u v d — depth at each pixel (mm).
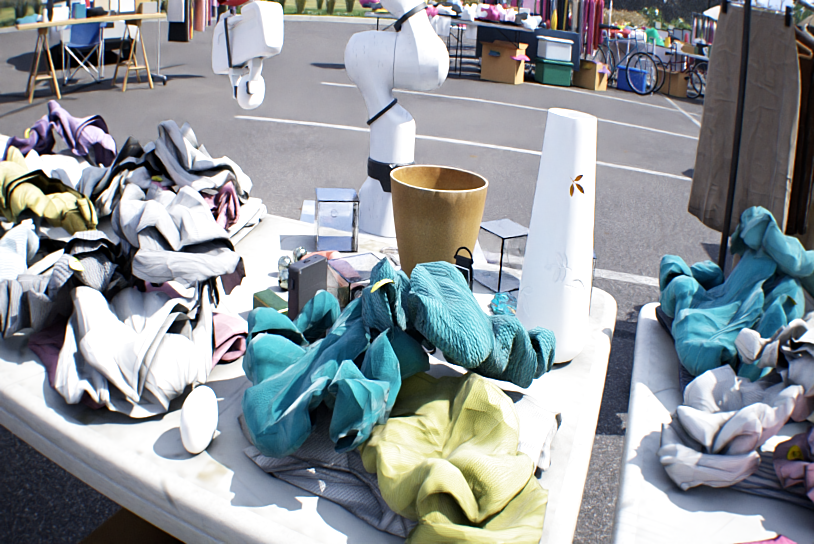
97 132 1388
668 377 884
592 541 1578
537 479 676
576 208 845
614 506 1702
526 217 4070
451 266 725
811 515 602
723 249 2002
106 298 861
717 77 2020
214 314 897
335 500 623
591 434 762
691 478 646
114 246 802
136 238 793
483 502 559
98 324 748
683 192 5147
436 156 5394
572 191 841
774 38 1814
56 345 809
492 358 670
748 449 615
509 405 639
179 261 787
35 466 1595
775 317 788
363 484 646
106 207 1154
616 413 2131
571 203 844
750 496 642
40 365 770
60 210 985
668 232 4070
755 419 610
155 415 715
